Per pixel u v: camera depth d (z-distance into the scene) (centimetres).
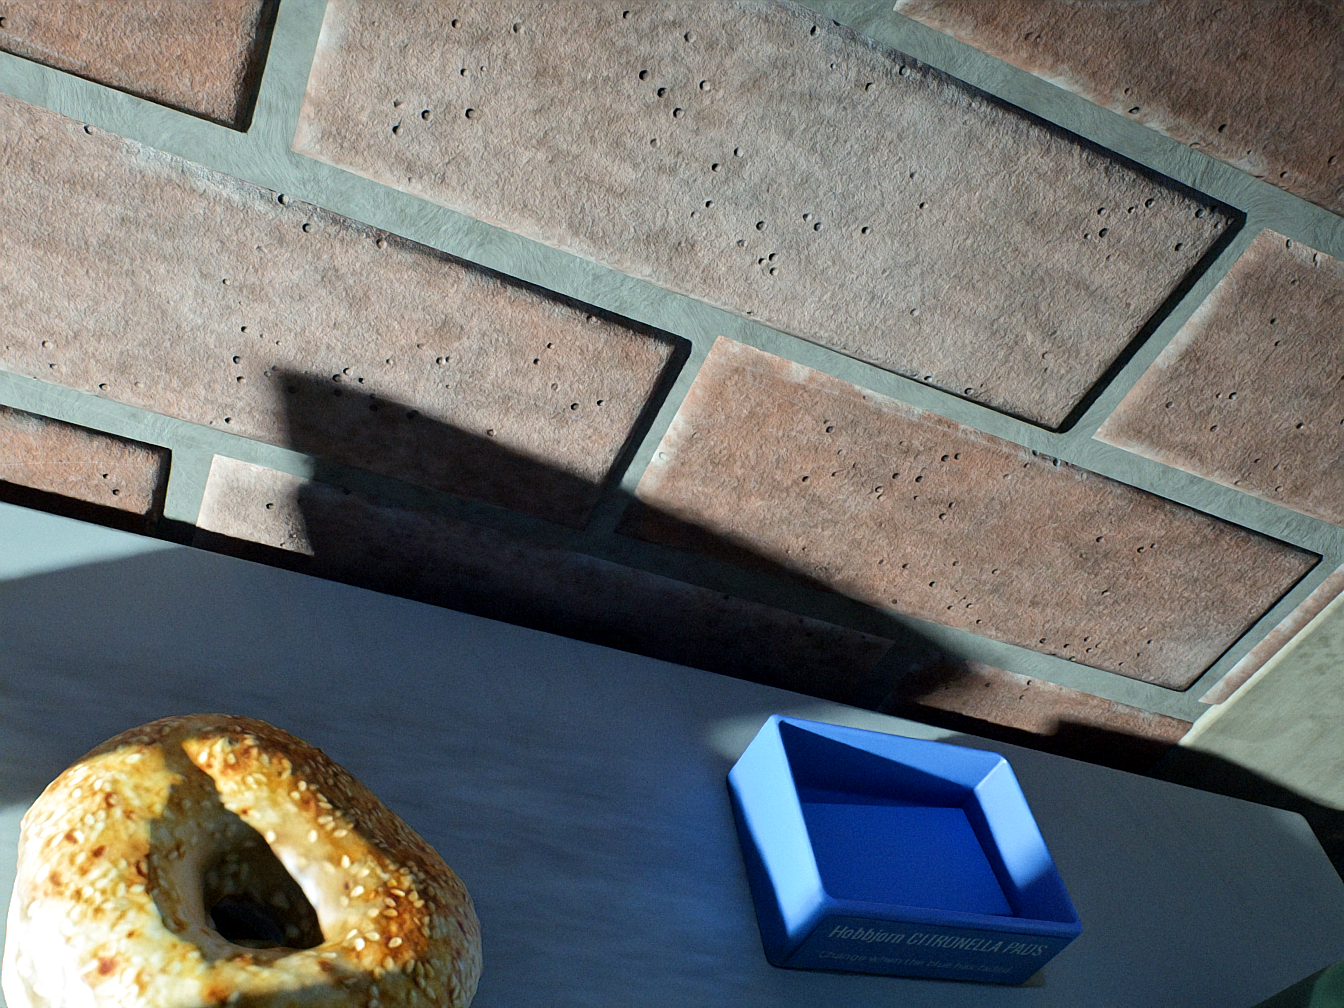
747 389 33.4
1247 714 44.9
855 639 40.7
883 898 32.4
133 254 29.0
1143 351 34.0
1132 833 41.1
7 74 26.4
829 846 33.0
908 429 34.8
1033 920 31.6
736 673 41.3
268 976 21.5
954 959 31.8
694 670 37.8
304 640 32.1
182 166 27.9
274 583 33.2
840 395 33.8
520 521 36.1
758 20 26.7
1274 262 32.3
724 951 30.4
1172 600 40.7
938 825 35.5
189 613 31.2
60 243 28.7
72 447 32.6
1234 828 43.9
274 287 29.9
